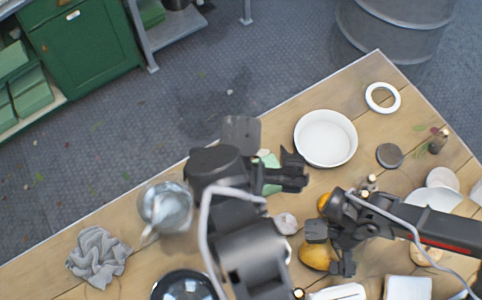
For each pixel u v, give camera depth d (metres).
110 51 2.132
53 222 2.005
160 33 2.335
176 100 2.308
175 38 2.315
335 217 0.780
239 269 0.390
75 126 2.270
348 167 1.090
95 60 2.118
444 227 0.613
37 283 0.979
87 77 2.177
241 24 2.551
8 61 1.813
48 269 0.997
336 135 1.132
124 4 2.479
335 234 0.836
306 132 1.141
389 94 1.190
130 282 0.977
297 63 2.383
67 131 2.257
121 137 2.218
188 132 2.208
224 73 2.377
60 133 2.254
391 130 1.134
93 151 2.187
